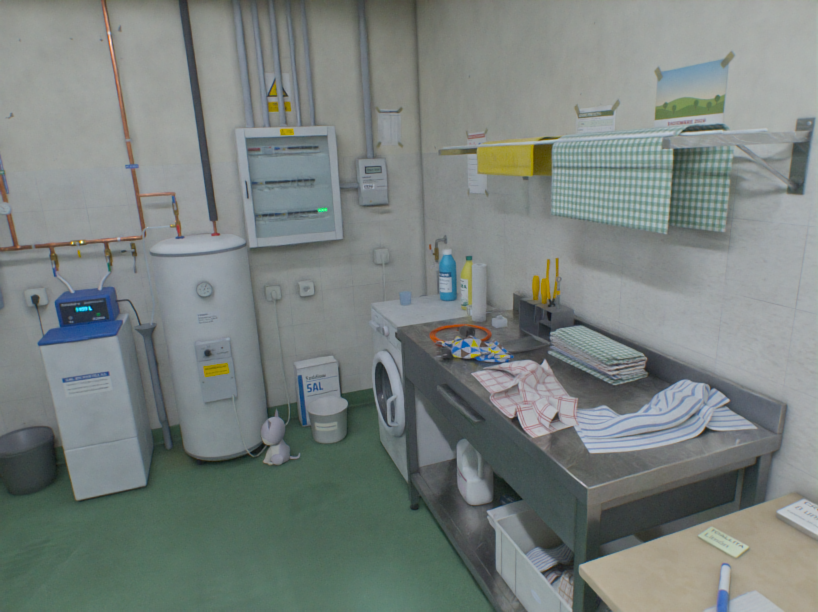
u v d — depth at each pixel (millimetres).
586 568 1159
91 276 2967
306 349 3487
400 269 3577
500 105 2469
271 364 3431
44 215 2825
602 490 1214
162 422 3128
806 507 1290
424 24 3129
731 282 1476
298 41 3042
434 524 2478
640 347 1800
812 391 1309
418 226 3549
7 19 2586
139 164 2918
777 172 1241
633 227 1410
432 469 2550
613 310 1938
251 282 3268
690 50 1500
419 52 3249
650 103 1656
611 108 1813
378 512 2579
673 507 1390
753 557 1168
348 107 3219
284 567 2259
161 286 2748
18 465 2784
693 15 1477
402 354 2388
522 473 1496
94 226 2915
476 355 1947
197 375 2825
